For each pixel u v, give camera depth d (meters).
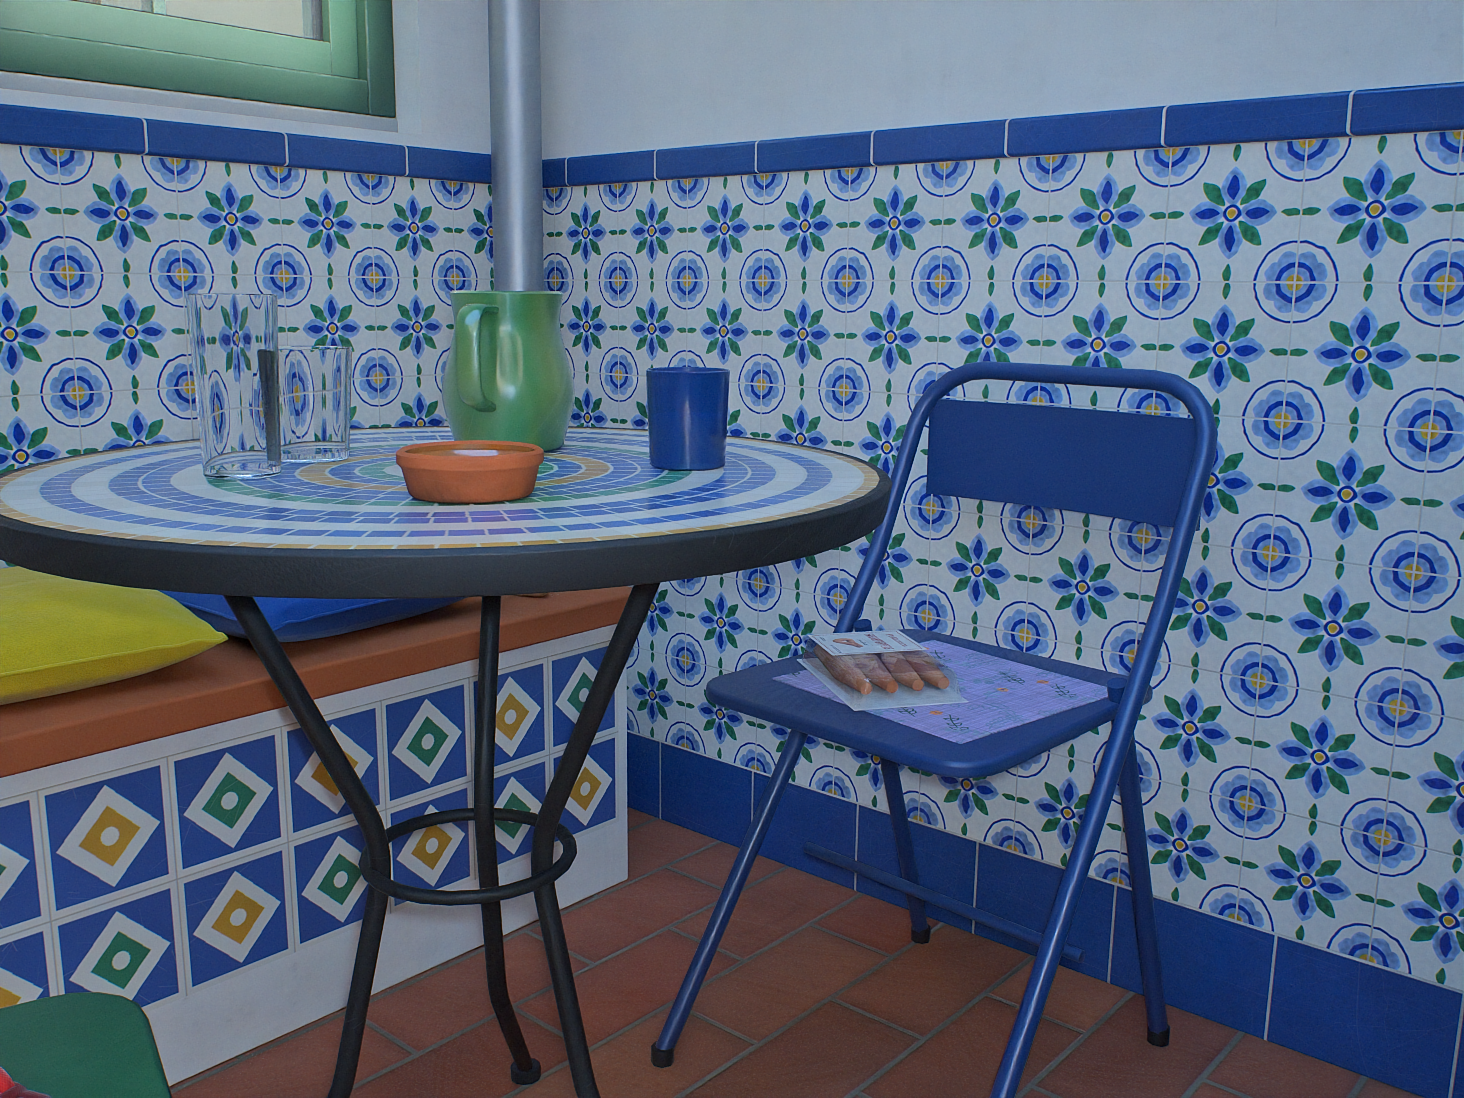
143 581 0.729
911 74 1.693
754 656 2.003
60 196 1.601
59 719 1.277
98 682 1.347
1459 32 1.282
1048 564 1.652
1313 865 1.485
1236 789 1.532
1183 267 1.487
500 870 1.765
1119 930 1.656
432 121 2.003
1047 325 1.607
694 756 2.116
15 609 1.313
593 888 1.908
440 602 1.663
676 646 2.111
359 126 1.977
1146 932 1.471
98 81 1.684
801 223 1.830
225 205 1.762
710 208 1.935
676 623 2.103
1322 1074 1.481
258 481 0.960
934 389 1.620
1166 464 1.427
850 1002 1.628
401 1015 1.587
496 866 1.195
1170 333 1.508
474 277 2.091
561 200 2.141
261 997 1.508
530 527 0.783
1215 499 1.500
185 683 1.399
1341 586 1.422
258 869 1.482
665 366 2.040
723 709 2.062
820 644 1.435
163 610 1.391
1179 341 1.502
